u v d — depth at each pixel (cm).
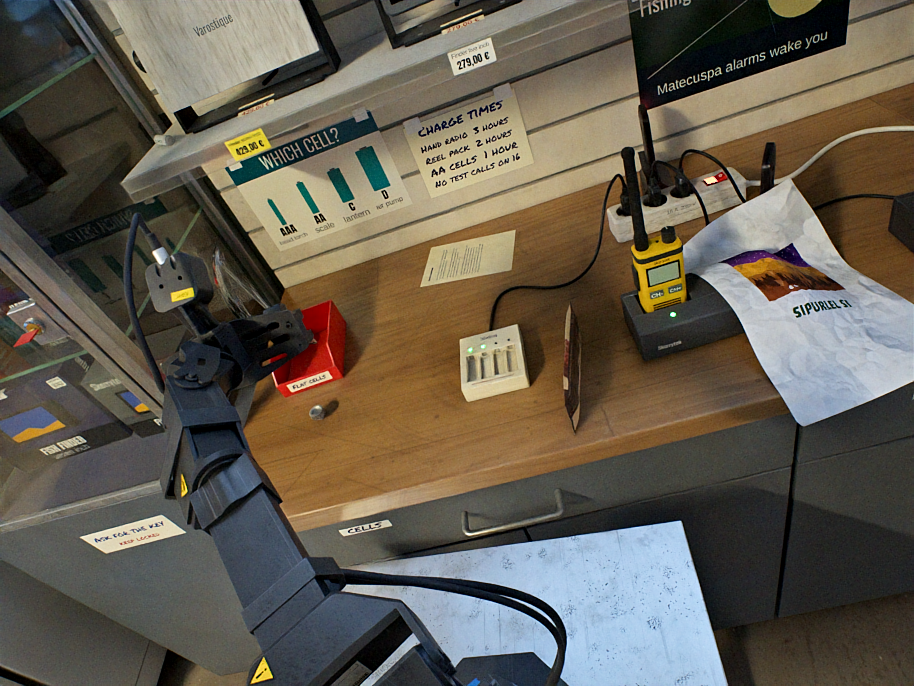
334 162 104.8
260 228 114.2
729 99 100.4
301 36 75.8
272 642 28.4
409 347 94.2
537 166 107.4
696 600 62.1
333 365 92.5
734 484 80.6
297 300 117.9
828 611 122.0
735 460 76.6
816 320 67.0
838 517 88.8
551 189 110.7
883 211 79.6
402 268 112.8
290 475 82.3
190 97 80.1
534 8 69.7
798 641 120.1
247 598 30.6
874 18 92.1
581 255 96.2
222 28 75.4
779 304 68.0
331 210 111.3
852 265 74.6
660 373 72.9
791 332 67.1
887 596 120.1
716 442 73.7
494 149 104.5
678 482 79.5
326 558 32.1
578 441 69.7
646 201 94.9
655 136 104.4
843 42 94.4
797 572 101.4
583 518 84.6
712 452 75.1
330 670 26.1
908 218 71.0
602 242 96.8
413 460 76.5
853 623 118.8
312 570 30.5
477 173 107.5
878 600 120.1
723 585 103.2
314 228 113.8
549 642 64.2
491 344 83.7
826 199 85.5
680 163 88.6
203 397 43.4
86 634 145.0
